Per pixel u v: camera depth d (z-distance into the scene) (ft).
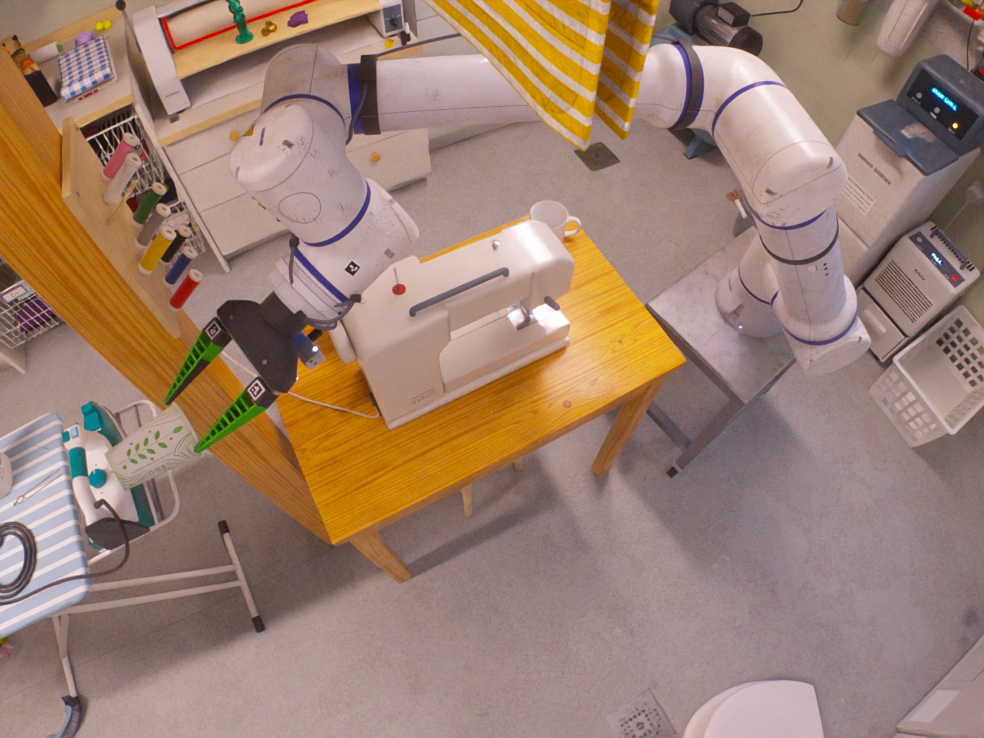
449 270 2.924
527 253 2.995
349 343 2.793
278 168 1.642
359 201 1.935
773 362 4.304
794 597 5.237
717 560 5.443
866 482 5.814
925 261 5.331
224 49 5.060
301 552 5.450
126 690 4.671
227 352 6.547
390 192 7.806
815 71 6.756
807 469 5.900
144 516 2.745
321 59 2.016
